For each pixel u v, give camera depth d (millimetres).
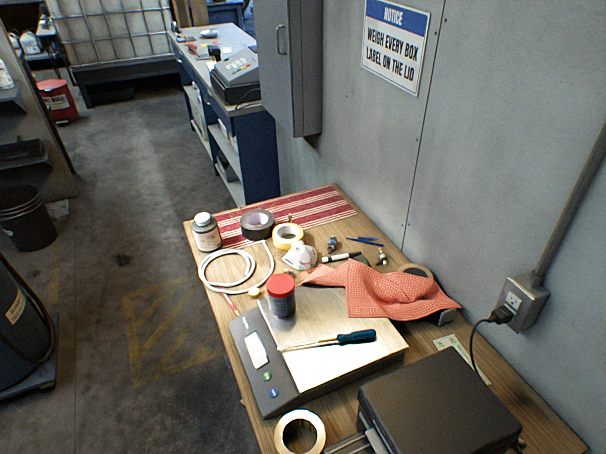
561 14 700
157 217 3058
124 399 1935
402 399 803
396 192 1328
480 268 1058
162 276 2569
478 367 1045
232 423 1834
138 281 2540
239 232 1486
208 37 3379
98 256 2729
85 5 4182
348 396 990
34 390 1984
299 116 1652
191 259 2687
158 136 4134
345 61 1401
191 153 3839
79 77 4506
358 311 1101
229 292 1247
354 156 1530
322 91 1631
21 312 1821
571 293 830
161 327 2259
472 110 937
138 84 5346
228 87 2192
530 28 757
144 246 2800
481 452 739
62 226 2994
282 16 1455
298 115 1648
